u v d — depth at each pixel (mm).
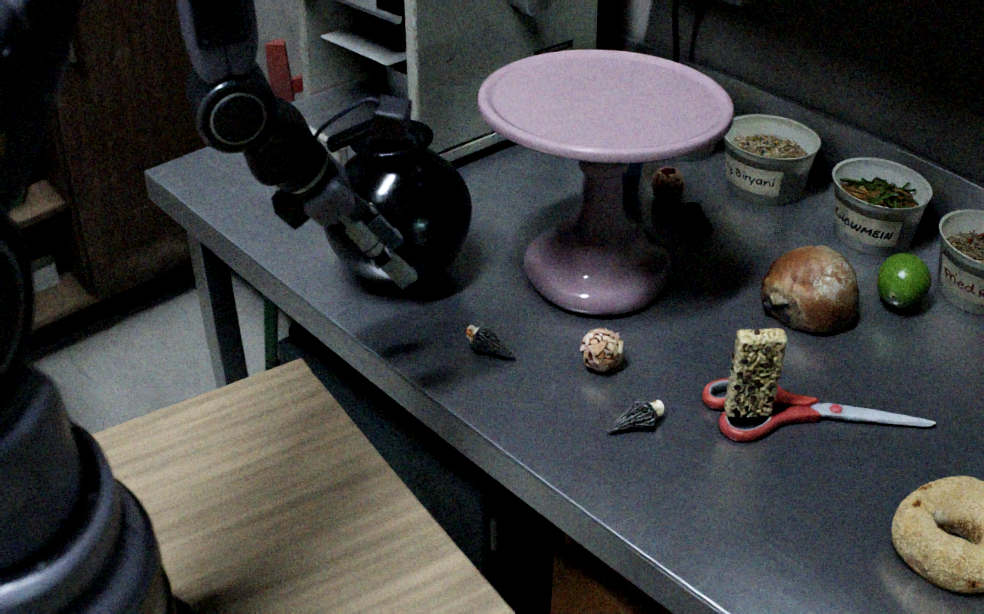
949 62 1047
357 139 754
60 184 2260
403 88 1296
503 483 878
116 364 2344
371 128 748
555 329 993
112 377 2304
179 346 2401
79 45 2080
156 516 768
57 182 2277
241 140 710
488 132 1265
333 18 1319
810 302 960
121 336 2434
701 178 1236
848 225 1093
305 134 736
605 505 803
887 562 738
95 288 2382
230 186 1236
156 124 2301
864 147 1171
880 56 1117
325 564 732
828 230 1137
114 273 2392
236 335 1408
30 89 428
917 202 1108
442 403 908
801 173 1160
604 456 849
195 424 857
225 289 1362
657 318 1005
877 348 958
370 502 784
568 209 1177
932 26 1045
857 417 868
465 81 1203
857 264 1080
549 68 1014
